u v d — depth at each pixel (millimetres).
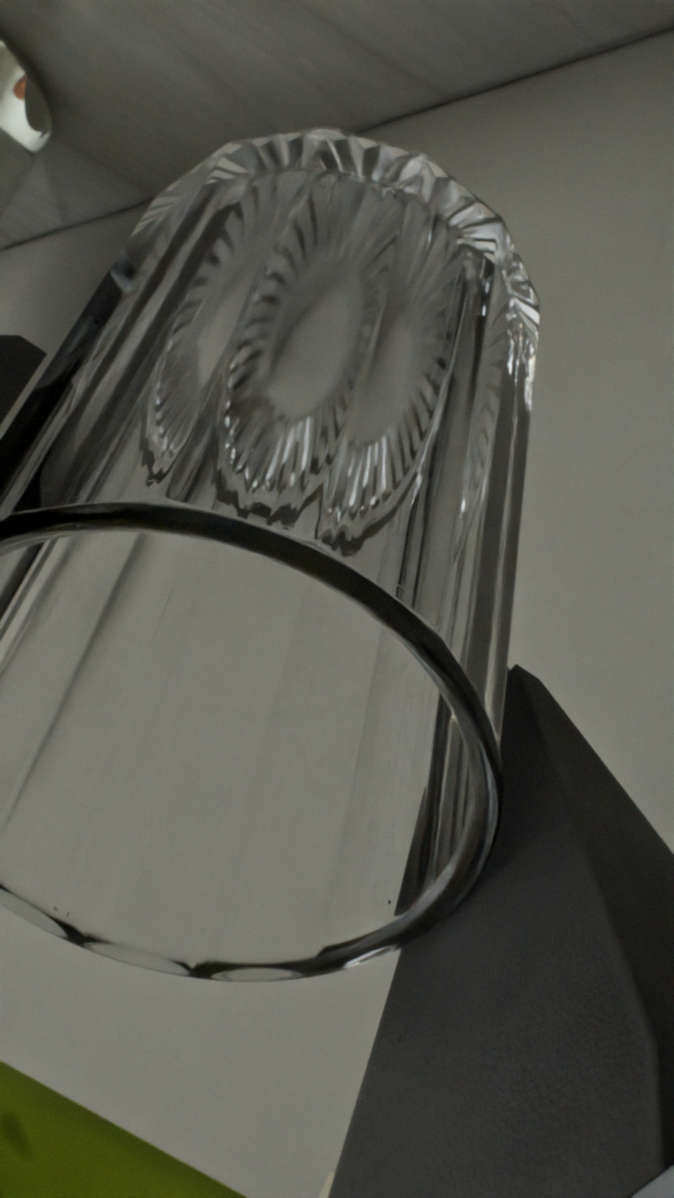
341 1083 239
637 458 275
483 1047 105
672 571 252
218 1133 251
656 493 266
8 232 602
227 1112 252
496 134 383
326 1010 250
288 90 437
